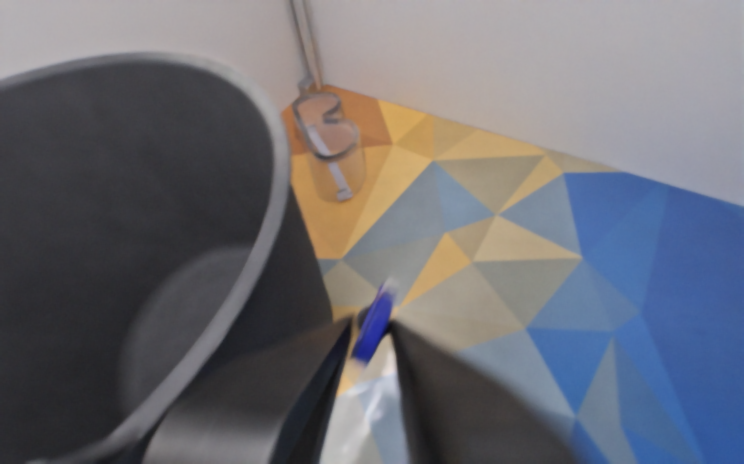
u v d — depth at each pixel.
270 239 0.128
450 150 0.519
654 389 0.313
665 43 0.338
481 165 0.496
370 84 0.593
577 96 0.423
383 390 0.329
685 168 0.423
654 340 0.338
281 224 0.133
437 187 0.477
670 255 0.390
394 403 0.322
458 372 0.073
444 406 0.058
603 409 0.307
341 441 0.307
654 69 0.360
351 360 0.095
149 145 0.286
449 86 0.511
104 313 0.336
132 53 0.227
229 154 0.288
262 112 0.179
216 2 0.419
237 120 0.238
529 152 0.504
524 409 0.058
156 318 0.383
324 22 0.541
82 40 0.318
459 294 0.381
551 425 0.053
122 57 0.225
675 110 0.379
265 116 0.176
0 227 0.249
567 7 0.358
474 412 0.056
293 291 0.181
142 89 0.243
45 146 0.250
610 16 0.344
